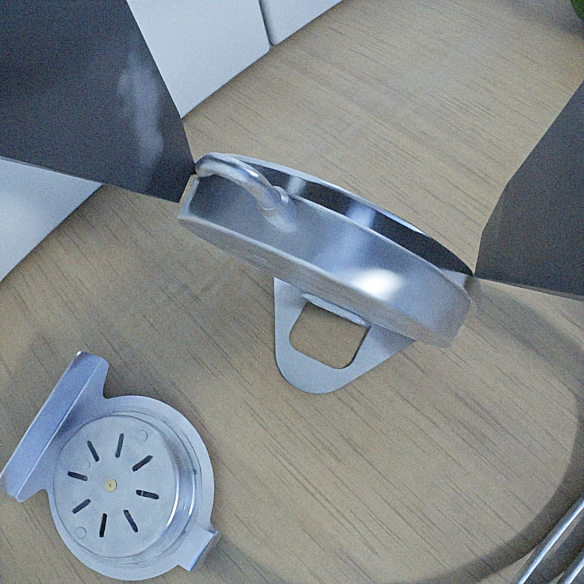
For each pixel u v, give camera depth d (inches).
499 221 3.09
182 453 5.59
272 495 5.50
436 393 5.64
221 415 5.99
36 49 2.22
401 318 3.56
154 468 5.31
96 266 7.22
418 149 7.06
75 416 6.11
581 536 4.64
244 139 7.70
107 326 6.77
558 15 7.86
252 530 5.37
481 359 5.69
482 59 7.62
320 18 8.70
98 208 7.68
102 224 7.53
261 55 8.26
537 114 6.98
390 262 3.27
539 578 4.56
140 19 6.10
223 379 6.17
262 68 8.34
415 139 7.14
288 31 8.30
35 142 2.40
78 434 5.62
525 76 7.33
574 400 5.27
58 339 6.84
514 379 5.52
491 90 7.31
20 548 5.68
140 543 4.99
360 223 3.15
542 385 5.42
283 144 7.51
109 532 5.08
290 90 7.98
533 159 2.72
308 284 4.57
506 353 5.66
